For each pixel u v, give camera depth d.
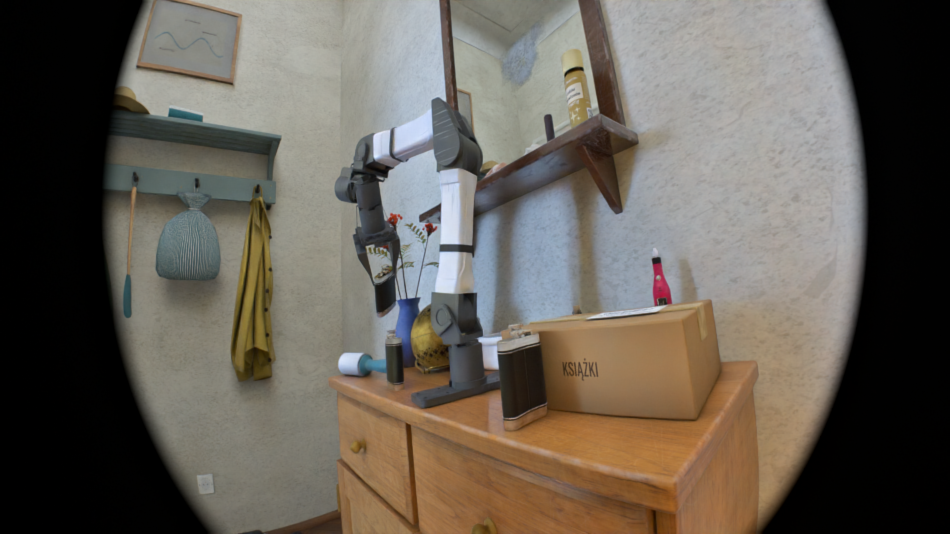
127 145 1.420
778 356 0.456
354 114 2.026
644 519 0.252
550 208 0.824
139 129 1.401
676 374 0.335
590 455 0.296
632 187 0.666
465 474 0.429
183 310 1.494
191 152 1.644
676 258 0.593
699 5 0.572
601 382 0.391
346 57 2.247
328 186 2.123
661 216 0.618
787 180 0.462
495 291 0.963
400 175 1.482
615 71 0.705
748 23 0.507
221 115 1.777
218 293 1.617
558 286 0.794
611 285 0.690
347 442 0.791
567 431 0.360
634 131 0.667
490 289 0.980
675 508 0.223
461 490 0.434
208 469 1.401
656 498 0.234
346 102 2.172
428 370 0.808
